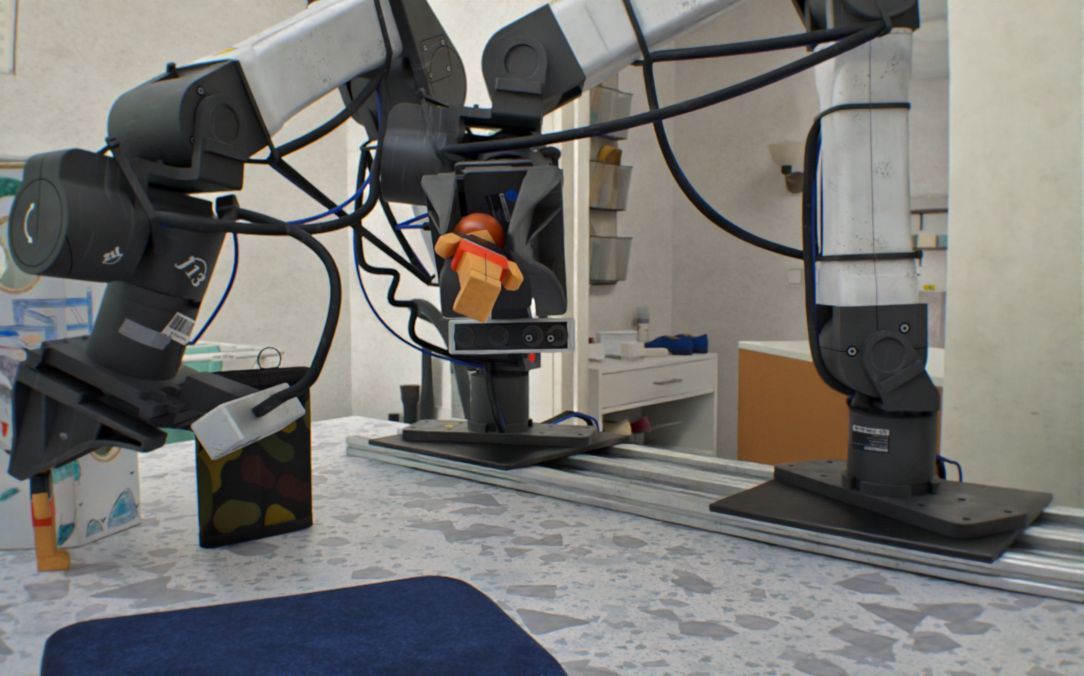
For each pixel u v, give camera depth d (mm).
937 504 612
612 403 3044
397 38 693
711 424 3590
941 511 593
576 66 612
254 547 641
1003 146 1360
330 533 675
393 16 688
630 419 3760
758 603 528
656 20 617
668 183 3914
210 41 2265
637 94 3699
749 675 432
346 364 2645
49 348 529
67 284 623
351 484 833
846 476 662
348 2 657
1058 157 1285
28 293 615
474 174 542
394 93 730
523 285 586
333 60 642
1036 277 1329
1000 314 1382
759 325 3711
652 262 3854
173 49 2192
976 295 1415
